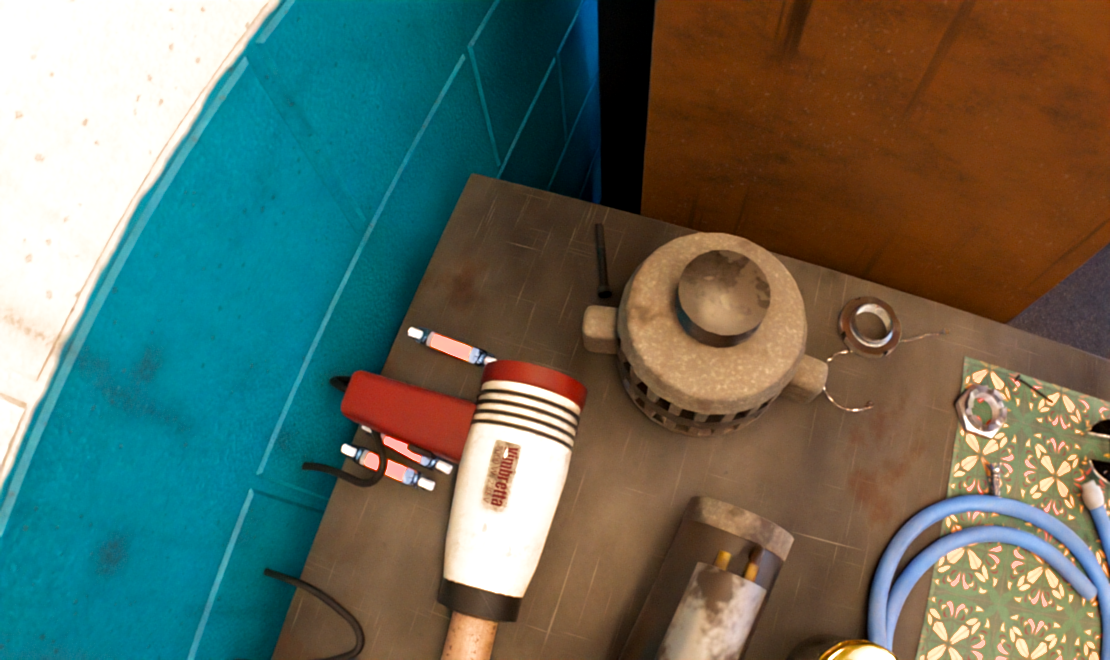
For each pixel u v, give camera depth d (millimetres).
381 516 535
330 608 505
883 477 541
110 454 312
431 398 512
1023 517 511
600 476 547
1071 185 448
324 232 483
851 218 596
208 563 427
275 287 439
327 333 529
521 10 730
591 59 1111
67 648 291
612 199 1291
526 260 623
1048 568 503
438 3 539
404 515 536
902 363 580
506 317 602
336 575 516
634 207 1293
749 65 469
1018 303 617
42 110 220
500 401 487
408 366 585
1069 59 353
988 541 507
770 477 544
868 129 485
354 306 563
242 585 478
